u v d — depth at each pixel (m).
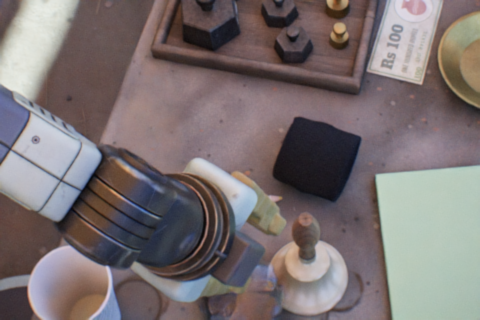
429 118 0.991
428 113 0.995
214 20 1.034
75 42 2.129
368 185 0.955
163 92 1.041
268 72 1.024
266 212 0.669
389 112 1.000
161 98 1.037
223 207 0.560
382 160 0.970
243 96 1.029
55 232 1.872
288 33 1.014
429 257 0.895
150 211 0.470
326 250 0.866
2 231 1.883
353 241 0.923
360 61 1.013
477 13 1.038
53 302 0.862
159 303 0.906
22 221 1.892
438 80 1.016
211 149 0.996
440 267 0.888
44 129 0.447
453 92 1.006
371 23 1.041
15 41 2.147
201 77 1.047
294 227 0.785
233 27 1.049
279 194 0.960
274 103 1.020
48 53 2.119
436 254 0.896
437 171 0.945
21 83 2.080
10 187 0.446
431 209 0.923
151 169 0.481
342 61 1.032
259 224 0.662
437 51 1.037
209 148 0.997
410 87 1.015
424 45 1.041
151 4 2.168
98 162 0.464
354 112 1.004
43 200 0.452
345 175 0.955
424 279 0.883
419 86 1.014
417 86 1.014
